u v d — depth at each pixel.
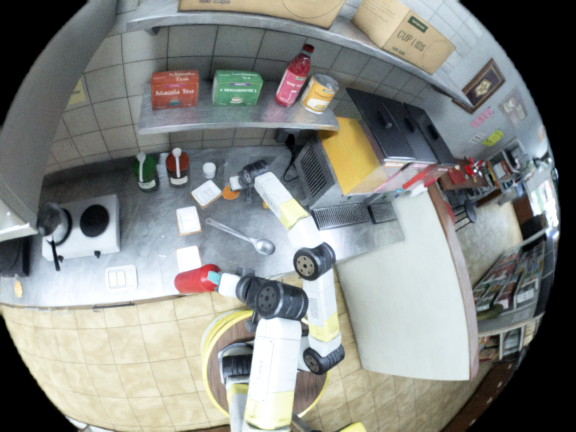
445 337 1.047
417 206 1.248
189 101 0.615
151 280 0.872
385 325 1.572
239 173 0.904
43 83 0.146
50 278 0.697
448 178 1.735
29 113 0.135
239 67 0.699
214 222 1.043
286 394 0.318
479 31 0.429
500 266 2.763
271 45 0.637
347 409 1.633
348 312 2.023
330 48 0.682
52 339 1.115
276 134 1.125
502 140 1.743
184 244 0.973
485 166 2.252
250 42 0.609
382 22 0.437
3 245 0.532
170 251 0.943
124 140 0.841
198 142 1.025
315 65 0.755
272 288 0.394
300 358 0.792
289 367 0.341
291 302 0.381
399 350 1.419
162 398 1.300
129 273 0.848
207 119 0.637
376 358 1.660
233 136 1.057
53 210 0.721
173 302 1.643
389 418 1.656
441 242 1.106
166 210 1.003
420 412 1.742
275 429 0.277
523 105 0.961
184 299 1.679
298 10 0.362
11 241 0.573
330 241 1.191
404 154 0.732
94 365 1.208
